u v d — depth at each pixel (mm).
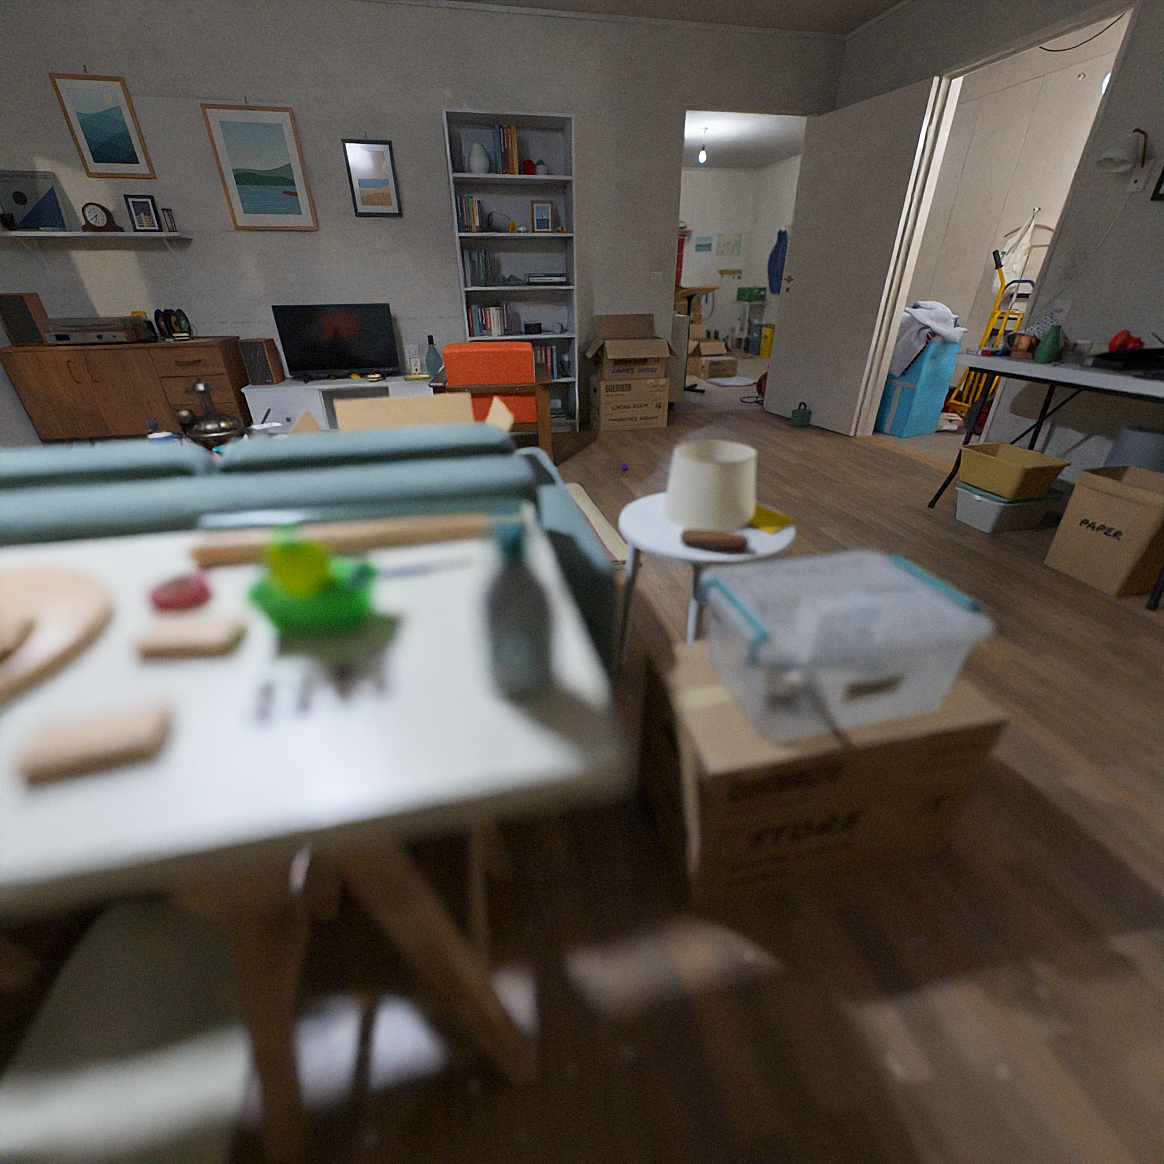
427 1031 864
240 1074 813
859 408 3928
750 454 1391
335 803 356
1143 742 1380
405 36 3194
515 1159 737
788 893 1051
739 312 9185
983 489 2483
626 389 4123
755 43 3582
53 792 366
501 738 405
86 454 853
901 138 3249
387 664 474
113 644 515
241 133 3223
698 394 5560
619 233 3937
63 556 684
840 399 4027
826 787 920
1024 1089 795
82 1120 766
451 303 3911
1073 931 985
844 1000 895
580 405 4476
